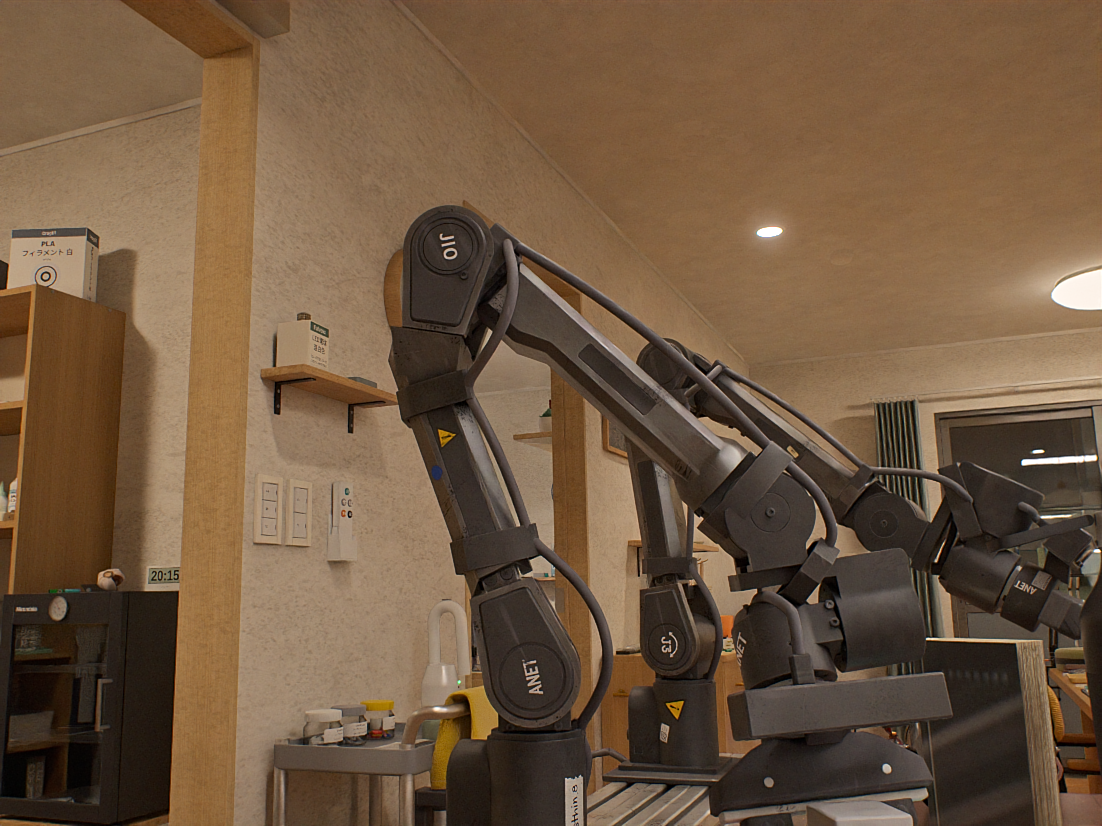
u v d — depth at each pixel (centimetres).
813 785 59.0
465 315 66.5
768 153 327.0
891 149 325.7
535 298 68.2
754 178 346.4
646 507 105.5
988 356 573.2
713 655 100.0
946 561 90.5
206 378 176.0
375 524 210.3
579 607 323.2
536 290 68.3
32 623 229.6
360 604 202.4
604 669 63.1
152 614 228.2
